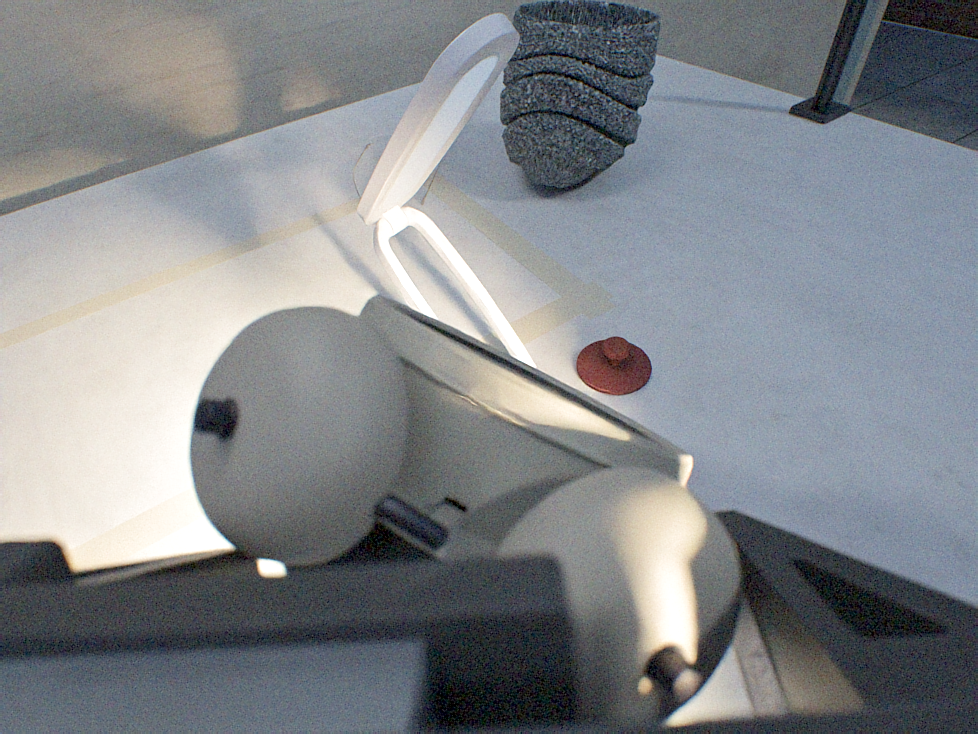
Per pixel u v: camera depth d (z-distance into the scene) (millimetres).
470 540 94
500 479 94
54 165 968
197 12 945
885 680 58
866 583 74
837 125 760
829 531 353
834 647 63
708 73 941
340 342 80
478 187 721
